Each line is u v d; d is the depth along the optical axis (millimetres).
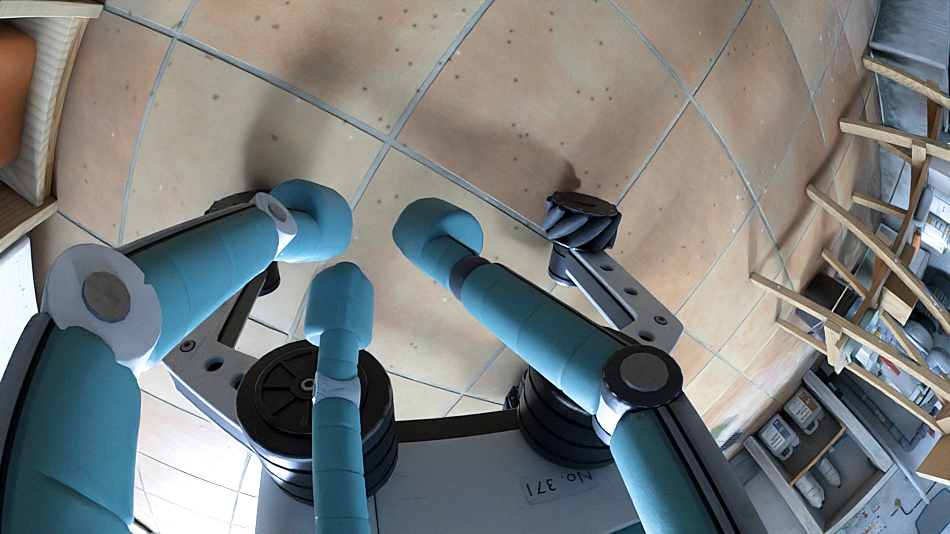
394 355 559
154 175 323
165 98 284
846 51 454
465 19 345
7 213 164
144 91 267
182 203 355
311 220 84
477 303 81
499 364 625
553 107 423
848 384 1284
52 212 258
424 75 370
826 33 422
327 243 92
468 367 610
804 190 634
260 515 159
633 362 55
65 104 212
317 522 66
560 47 384
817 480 1243
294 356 186
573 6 357
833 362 640
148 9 214
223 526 784
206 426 546
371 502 181
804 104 507
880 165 726
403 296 509
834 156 614
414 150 412
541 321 68
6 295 167
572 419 185
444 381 614
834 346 496
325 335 101
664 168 507
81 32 172
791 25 406
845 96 525
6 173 164
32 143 179
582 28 375
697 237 599
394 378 584
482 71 382
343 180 407
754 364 994
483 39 362
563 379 62
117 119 266
